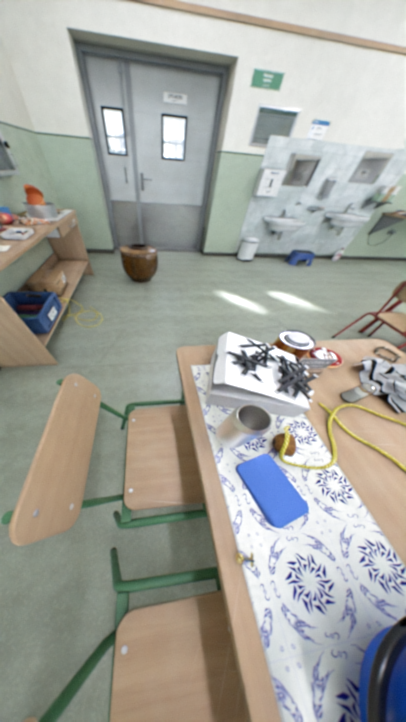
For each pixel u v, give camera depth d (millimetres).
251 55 1831
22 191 1759
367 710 208
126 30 1664
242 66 1875
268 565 316
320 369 625
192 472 628
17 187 1692
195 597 446
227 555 322
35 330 1326
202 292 2385
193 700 359
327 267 3361
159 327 1816
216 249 3342
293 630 272
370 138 2400
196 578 472
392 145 2478
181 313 2013
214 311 2082
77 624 632
